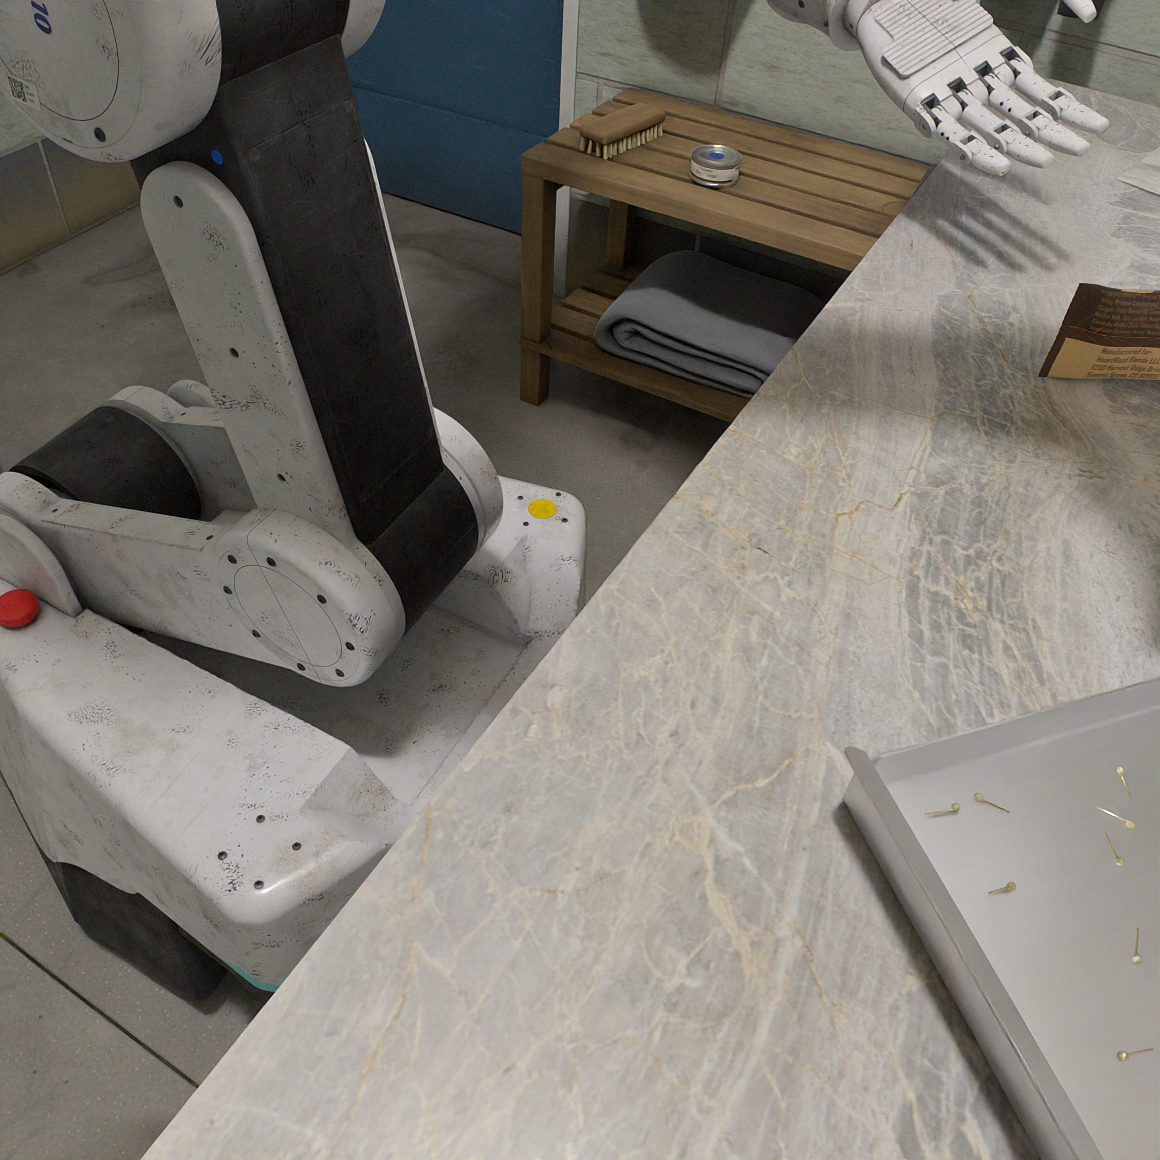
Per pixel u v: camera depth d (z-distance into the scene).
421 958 0.304
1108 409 0.532
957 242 0.662
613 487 1.621
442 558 0.771
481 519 0.810
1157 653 0.408
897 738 0.371
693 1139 0.271
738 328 1.594
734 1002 0.299
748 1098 0.279
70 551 0.859
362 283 0.637
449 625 1.003
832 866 0.333
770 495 0.466
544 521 1.004
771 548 0.441
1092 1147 0.241
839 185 1.421
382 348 0.671
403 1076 0.279
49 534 0.858
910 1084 0.284
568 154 1.448
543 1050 0.287
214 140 0.524
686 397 1.578
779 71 1.523
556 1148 0.268
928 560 0.441
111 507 0.837
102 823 0.814
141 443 0.942
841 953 0.311
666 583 0.423
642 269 1.862
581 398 1.790
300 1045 0.284
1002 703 0.385
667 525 0.448
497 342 1.905
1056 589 0.432
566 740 0.364
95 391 1.742
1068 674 0.397
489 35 1.943
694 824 0.342
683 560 0.433
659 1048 0.288
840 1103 0.279
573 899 0.321
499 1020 0.292
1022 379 0.548
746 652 0.398
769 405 0.517
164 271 0.599
